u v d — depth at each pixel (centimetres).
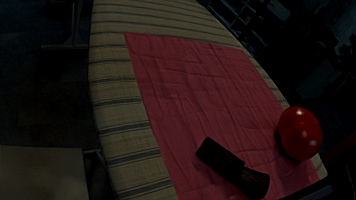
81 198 24.1
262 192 17.7
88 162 94.0
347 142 84.9
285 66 139.7
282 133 25.2
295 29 223.6
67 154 27.2
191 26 37.5
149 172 16.3
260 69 39.2
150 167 16.7
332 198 7.3
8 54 104.8
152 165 16.9
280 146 26.1
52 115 99.4
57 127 96.8
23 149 23.6
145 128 19.0
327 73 209.1
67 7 166.8
